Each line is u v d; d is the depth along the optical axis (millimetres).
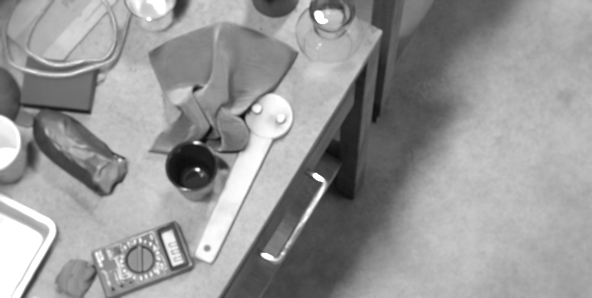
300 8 2144
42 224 2027
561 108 2940
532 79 2959
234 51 2119
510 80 2958
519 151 2915
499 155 2913
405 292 2835
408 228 2871
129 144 2086
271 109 2082
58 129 2030
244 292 2615
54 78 2080
